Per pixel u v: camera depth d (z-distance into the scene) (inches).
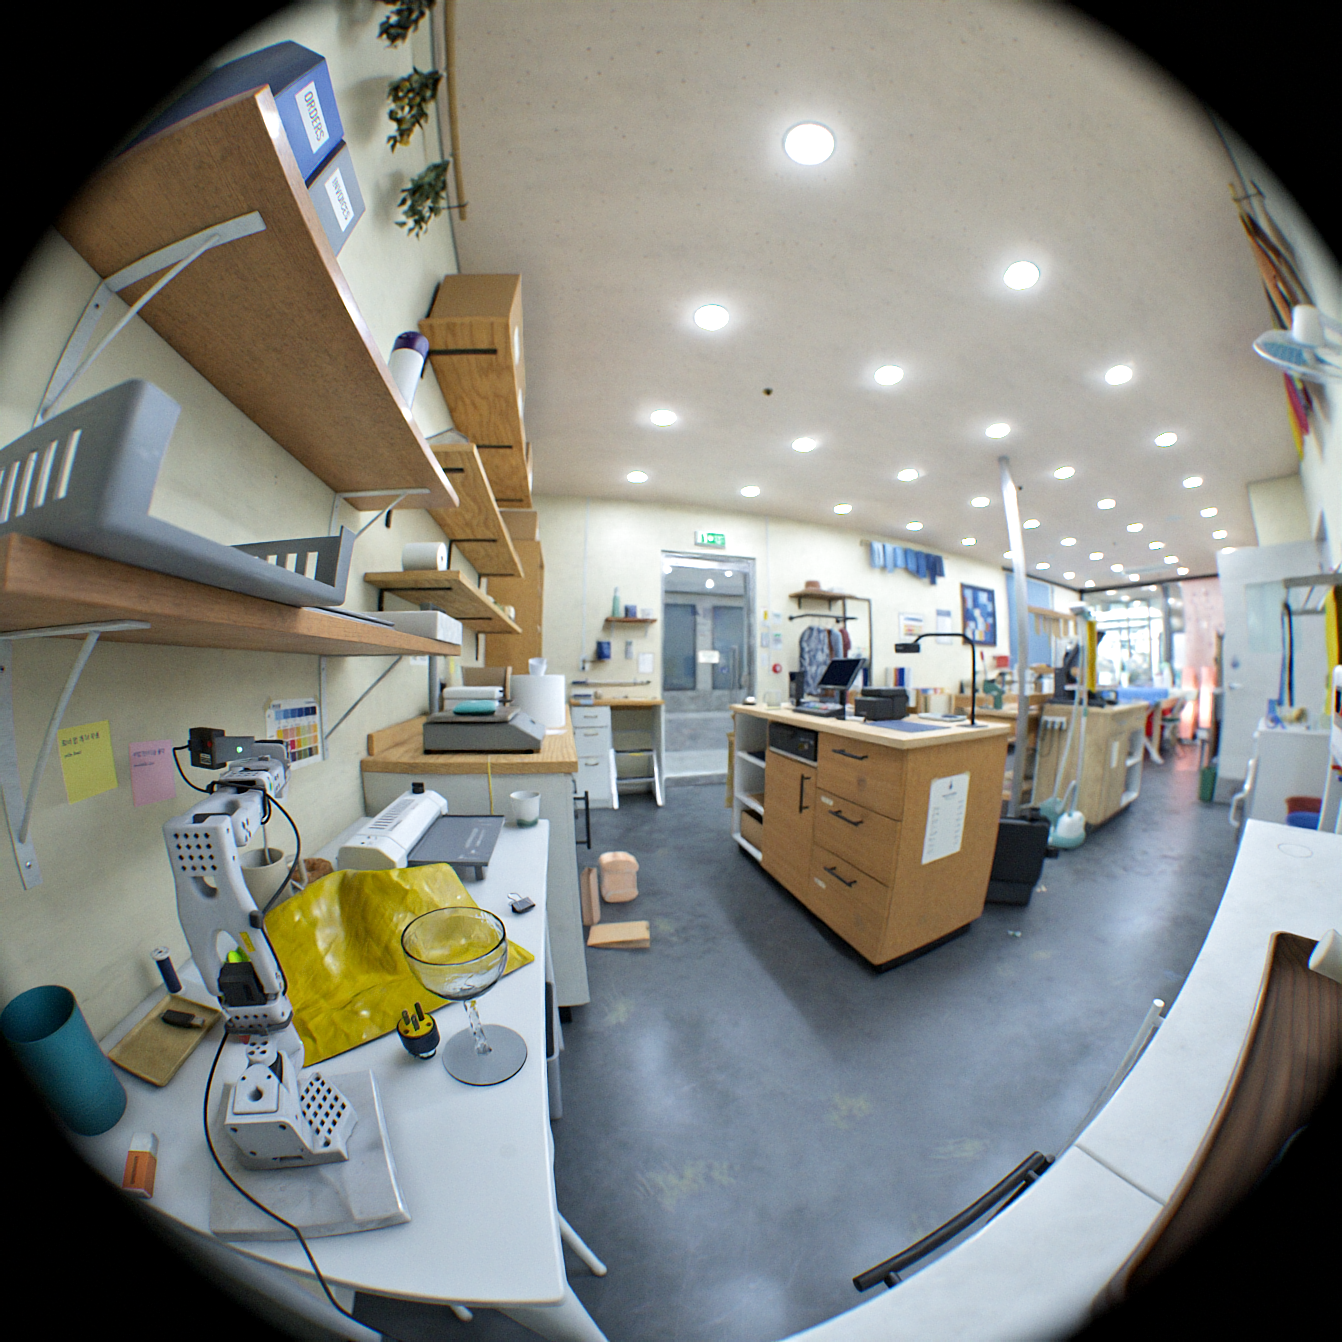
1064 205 20.21
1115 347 39.83
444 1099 8.51
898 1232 11.97
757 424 94.85
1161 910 38.92
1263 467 42.04
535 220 35.98
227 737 11.78
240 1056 6.42
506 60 12.15
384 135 12.59
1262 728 30.45
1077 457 80.59
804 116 20.65
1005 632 204.60
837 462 111.92
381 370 15.46
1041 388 59.71
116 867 6.82
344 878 17.18
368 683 37.57
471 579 87.24
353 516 31.76
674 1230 15.12
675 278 49.52
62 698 3.85
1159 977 26.52
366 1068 8.69
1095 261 25.94
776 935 60.72
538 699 62.37
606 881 71.87
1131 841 65.67
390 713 43.45
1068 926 45.99
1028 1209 2.00
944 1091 25.52
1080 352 45.35
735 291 52.06
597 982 49.09
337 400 16.47
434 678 44.82
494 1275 2.96
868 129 20.63
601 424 94.85
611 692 144.36
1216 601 131.95
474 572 89.93
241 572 6.30
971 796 50.13
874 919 47.83
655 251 43.87
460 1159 6.37
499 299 38.87
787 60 13.73
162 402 2.91
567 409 87.00
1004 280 37.36
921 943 48.58
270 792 11.00
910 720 62.79
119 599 3.72
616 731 137.24
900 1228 12.29
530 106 18.68
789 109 20.01
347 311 10.78
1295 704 41.90
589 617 142.17
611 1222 15.59
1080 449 76.43
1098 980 32.10
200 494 12.62
